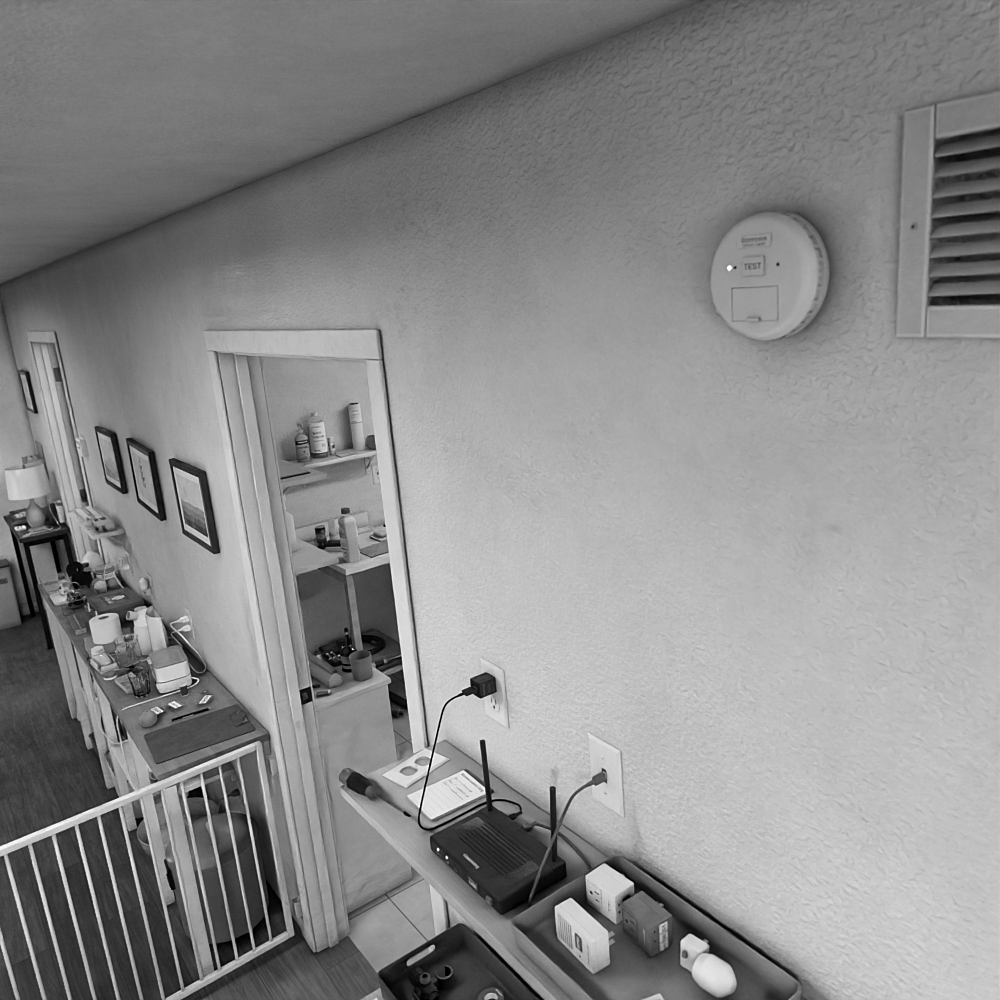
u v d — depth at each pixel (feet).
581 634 4.138
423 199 4.439
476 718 5.204
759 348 2.938
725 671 3.404
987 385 2.353
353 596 13.411
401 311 4.875
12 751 14.368
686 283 3.138
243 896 9.008
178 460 9.592
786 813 3.303
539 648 4.467
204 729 9.196
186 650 11.378
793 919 3.396
